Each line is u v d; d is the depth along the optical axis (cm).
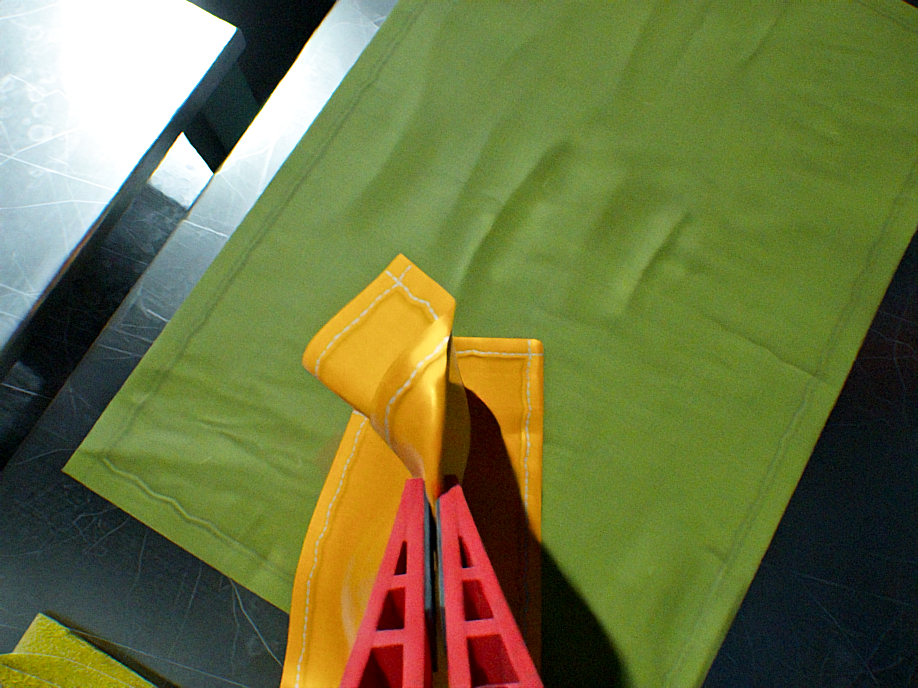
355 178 29.6
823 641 26.6
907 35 31.5
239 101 33.6
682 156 30.1
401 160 29.8
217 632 26.1
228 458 27.3
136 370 27.8
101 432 27.3
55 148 28.5
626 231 29.4
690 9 31.5
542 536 27.0
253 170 29.6
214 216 29.2
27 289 27.4
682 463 27.6
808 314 28.9
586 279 29.0
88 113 28.9
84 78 29.1
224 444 27.4
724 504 27.4
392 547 13.9
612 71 30.8
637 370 28.3
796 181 30.0
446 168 29.8
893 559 27.2
